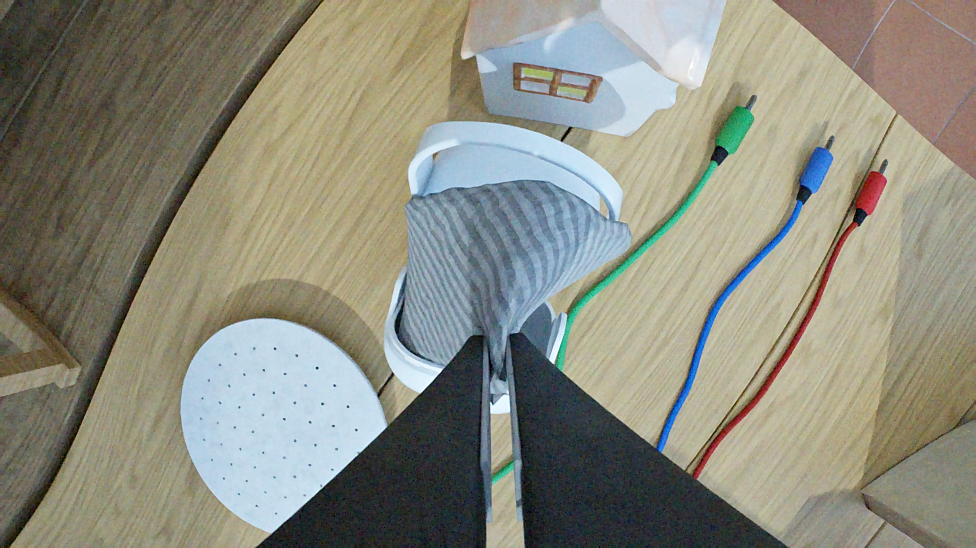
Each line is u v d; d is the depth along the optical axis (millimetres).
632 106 188
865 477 235
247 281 245
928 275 230
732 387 237
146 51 244
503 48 155
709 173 229
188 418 237
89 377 257
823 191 232
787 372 236
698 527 60
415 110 239
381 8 238
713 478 239
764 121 232
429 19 237
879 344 233
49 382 237
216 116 244
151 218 247
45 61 247
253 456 236
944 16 973
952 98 978
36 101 248
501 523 244
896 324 232
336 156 241
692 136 234
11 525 265
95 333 251
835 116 230
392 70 239
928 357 231
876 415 234
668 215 236
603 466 77
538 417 93
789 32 229
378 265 242
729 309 236
